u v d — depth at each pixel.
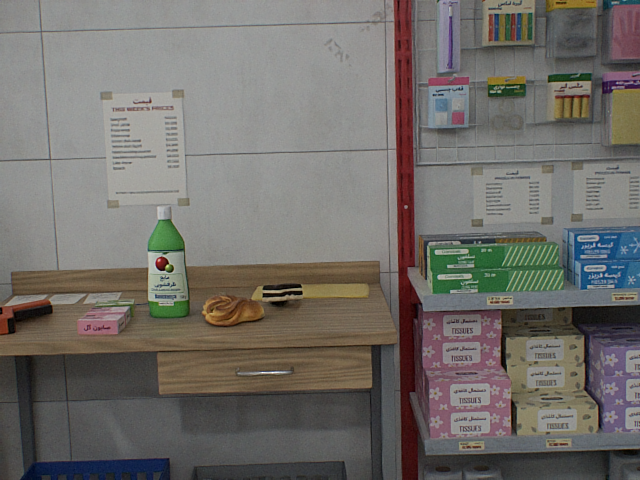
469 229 2.656
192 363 2.158
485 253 2.328
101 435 2.735
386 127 2.615
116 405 2.722
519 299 2.275
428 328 2.418
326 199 2.642
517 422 2.332
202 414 2.728
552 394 2.416
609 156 2.630
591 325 2.520
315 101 2.602
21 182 2.629
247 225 2.650
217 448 2.743
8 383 2.711
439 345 2.426
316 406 2.728
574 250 2.332
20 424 2.676
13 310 2.318
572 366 2.437
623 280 2.287
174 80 2.591
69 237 2.650
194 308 2.413
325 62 2.587
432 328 2.418
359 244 2.661
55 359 2.702
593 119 2.601
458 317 2.415
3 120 2.602
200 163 2.624
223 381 2.164
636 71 2.597
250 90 2.596
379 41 2.581
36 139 2.610
